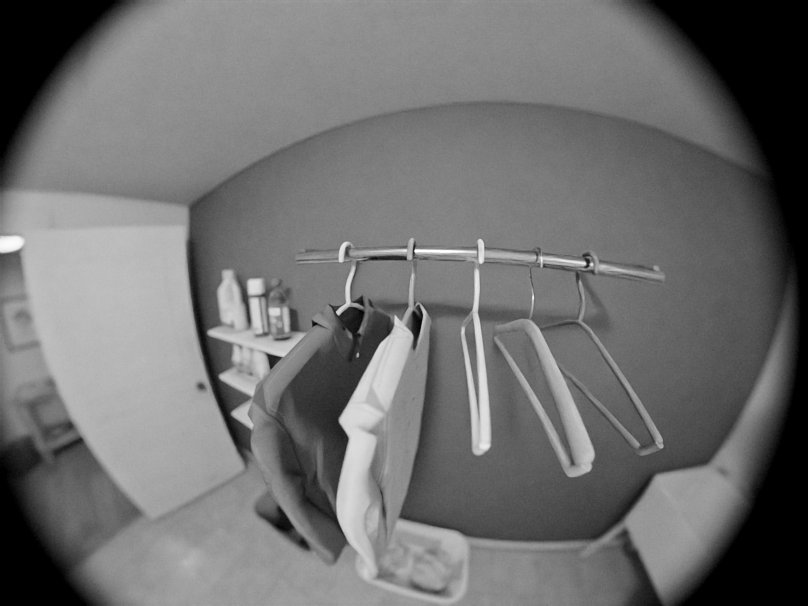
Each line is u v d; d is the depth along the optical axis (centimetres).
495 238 49.9
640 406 10.6
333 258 34.9
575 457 10.4
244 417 87.5
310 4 13.0
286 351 59.8
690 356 28.8
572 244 42.2
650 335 35.9
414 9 15.2
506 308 53.1
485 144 43.6
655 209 28.0
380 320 49.8
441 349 62.4
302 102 41.4
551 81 24.6
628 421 42.0
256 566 59.4
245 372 87.7
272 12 12.8
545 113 34.0
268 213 73.9
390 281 63.1
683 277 27.4
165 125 30.8
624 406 42.4
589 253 20.9
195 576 40.0
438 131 46.8
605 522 48.3
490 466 65.3
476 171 46.8
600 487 48.6
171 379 85.7
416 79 34.7
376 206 59.0
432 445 71.8
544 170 39.8
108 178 37.3
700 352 26.4
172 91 21.3
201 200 91.8
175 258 82.4
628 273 18.7
